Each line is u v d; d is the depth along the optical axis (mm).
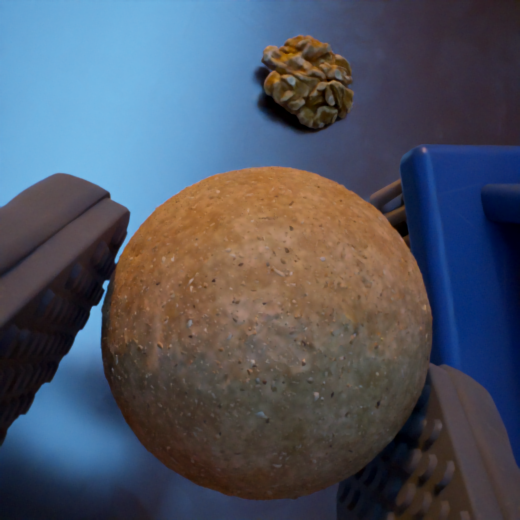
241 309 70
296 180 80
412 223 210
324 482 79
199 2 240
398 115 253
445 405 80
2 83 216
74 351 207
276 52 233
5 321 53
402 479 80
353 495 90
